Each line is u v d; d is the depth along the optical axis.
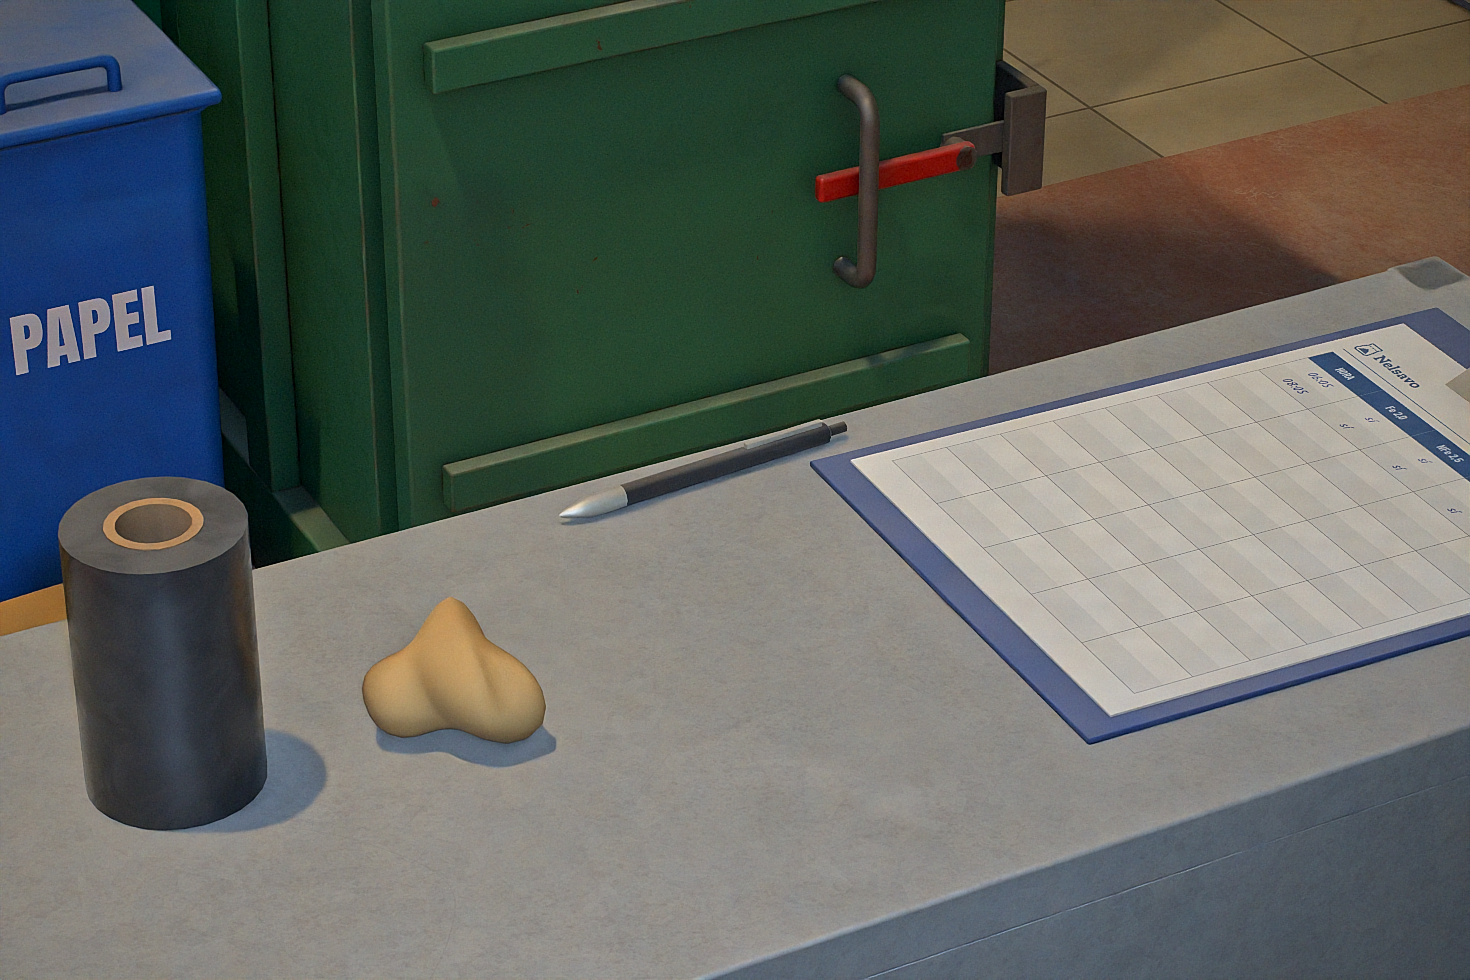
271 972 1.211
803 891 1.251
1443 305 1.631
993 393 1.559
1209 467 1.496
